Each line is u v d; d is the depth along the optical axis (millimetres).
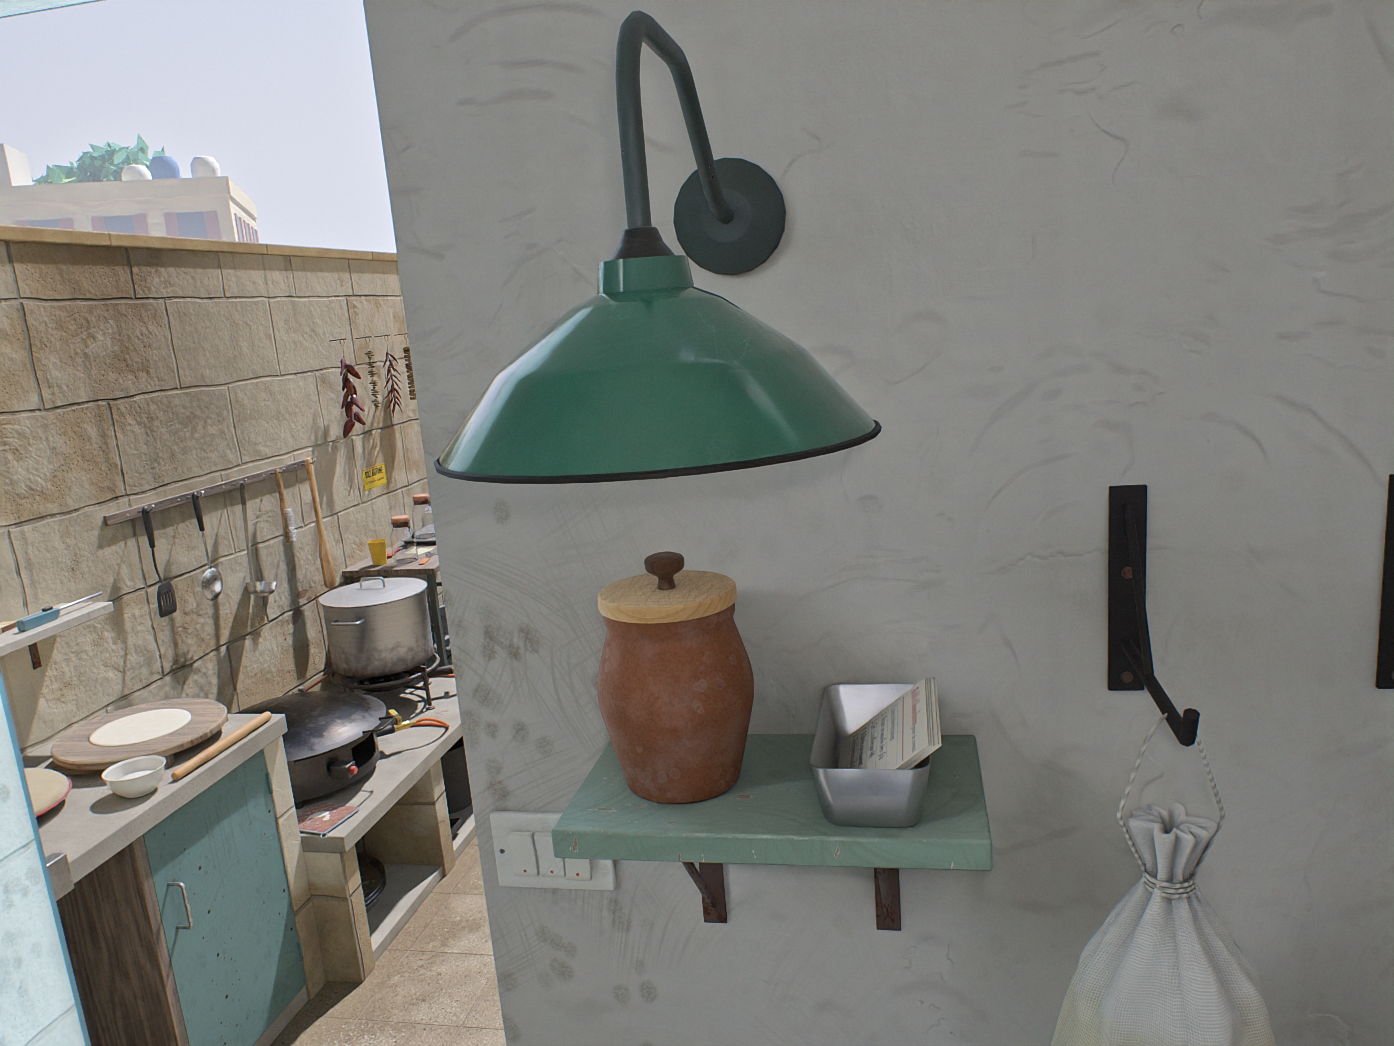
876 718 848
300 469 3828
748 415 465
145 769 2370
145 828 2231
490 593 931
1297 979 868
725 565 883
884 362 819
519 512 908
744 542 875
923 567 850
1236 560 802
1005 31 750
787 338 532
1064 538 823
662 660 754
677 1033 999
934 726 747
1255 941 868
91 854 2082
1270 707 822
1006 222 779
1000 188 774
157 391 3109
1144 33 733
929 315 805
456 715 3609
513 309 868
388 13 832
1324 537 786
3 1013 1429
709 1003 984
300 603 3797
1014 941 910
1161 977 692
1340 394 761
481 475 473
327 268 4054
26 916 1473
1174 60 733
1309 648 806
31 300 2667
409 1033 2678
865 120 782
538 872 976
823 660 885
